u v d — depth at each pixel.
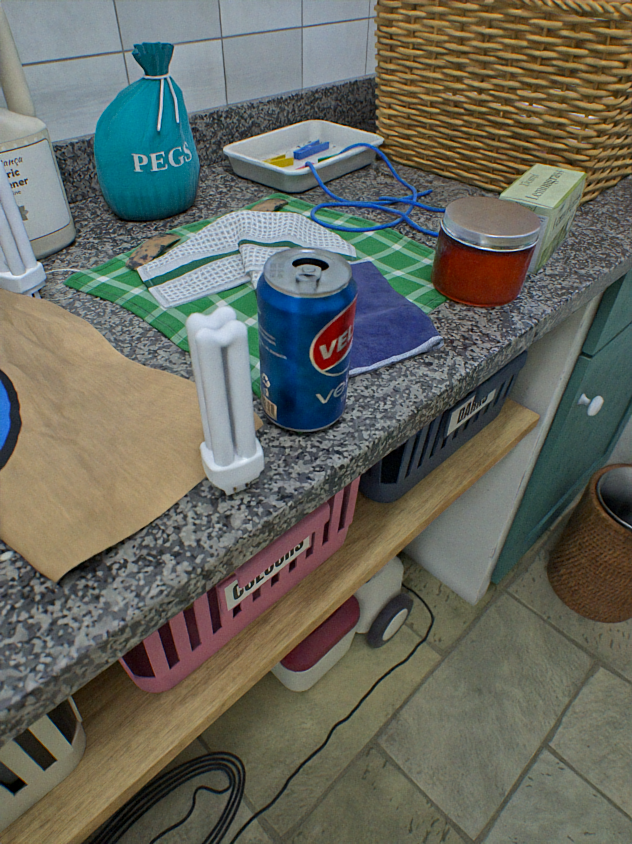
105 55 0.684
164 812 1.005
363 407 0.442
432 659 1.217
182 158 0.664
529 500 1.065
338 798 1.025
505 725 1.121
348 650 1.228
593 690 1.174
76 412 0.390
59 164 0.691
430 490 0.796
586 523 1.183
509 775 1.057
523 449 0.978
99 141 0.630
